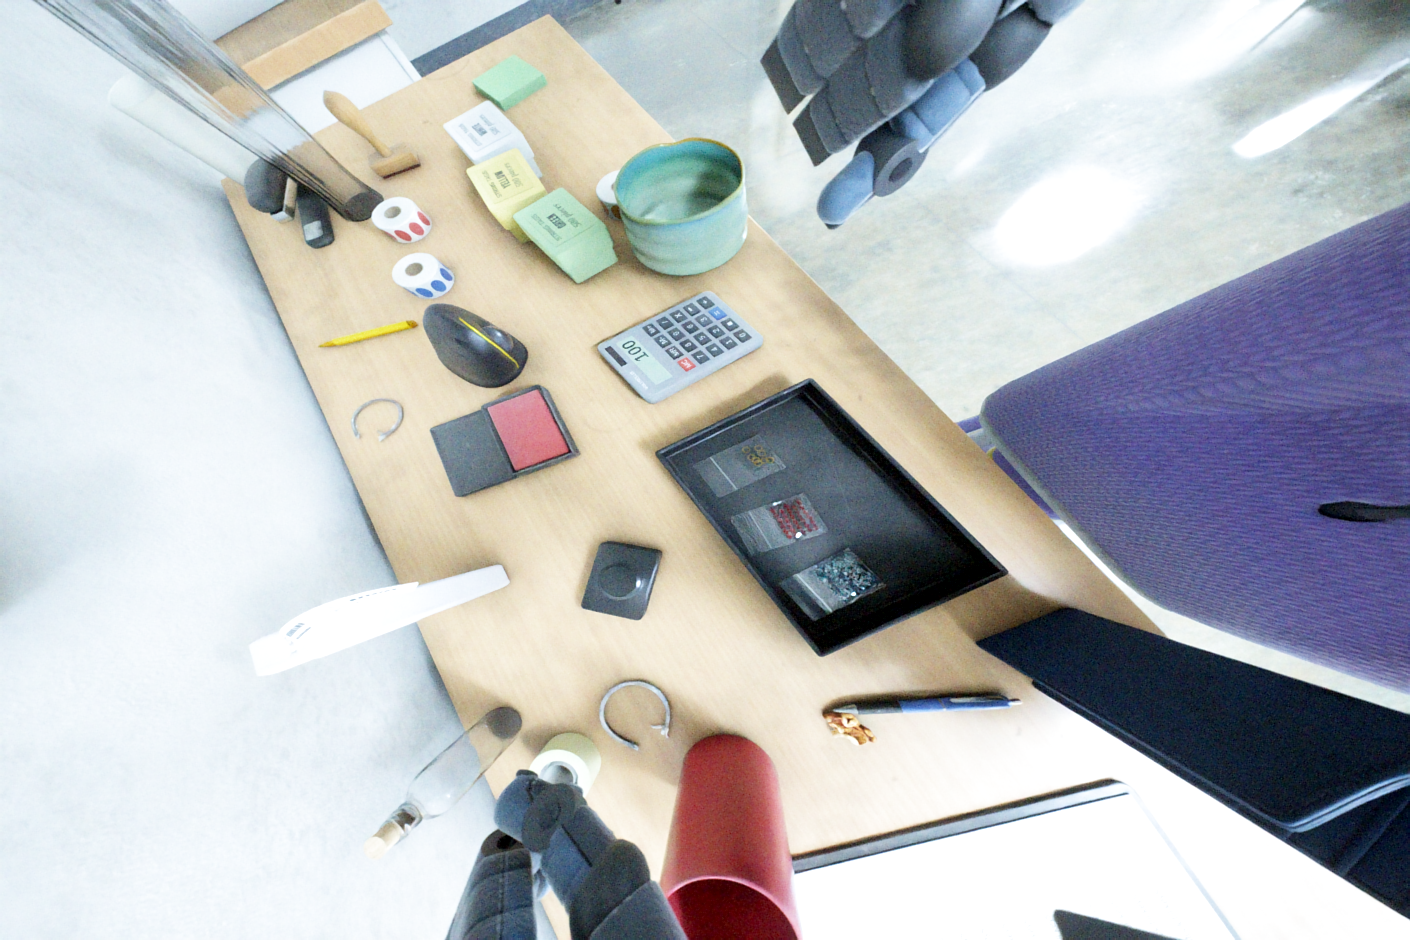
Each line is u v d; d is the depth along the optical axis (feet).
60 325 0.770
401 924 0.642
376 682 0.845
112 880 0.460
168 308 0.991
